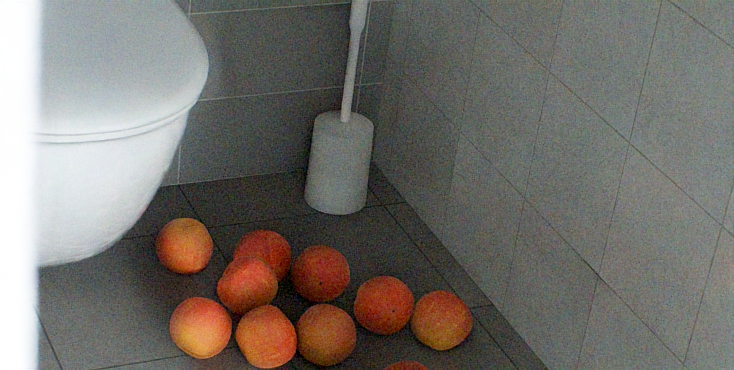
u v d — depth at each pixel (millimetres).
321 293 2240
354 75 2417
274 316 2090
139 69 1835
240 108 2491
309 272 2231
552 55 2093
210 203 2477
